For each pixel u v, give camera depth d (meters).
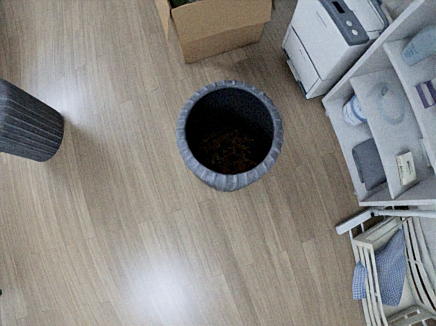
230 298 1.108
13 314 1.091
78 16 1.331
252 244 1.140
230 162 1.127
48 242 1.148
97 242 1.149
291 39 1.068
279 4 1.306
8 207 1.174
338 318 1.072
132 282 1.122
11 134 0.811
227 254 1.136
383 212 0.975
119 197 1.176
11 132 0.804
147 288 1.118
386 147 0.797
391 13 0.768
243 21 0.977
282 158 1.188
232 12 0.915
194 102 0.712
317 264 1.120
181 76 1.248
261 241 1.141
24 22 1.345
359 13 0.670
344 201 1.156
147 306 1.105
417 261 0.942
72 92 1.253
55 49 1.301
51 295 1.105
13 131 0.815
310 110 1.216
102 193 1.180
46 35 1.322
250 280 1.118
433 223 0.887
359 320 1.063
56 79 1.269
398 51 0.560
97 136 1.217
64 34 1.314
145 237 1.151
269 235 1.144
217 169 1.160
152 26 1.294
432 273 0.871
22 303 1.098
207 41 1.117
